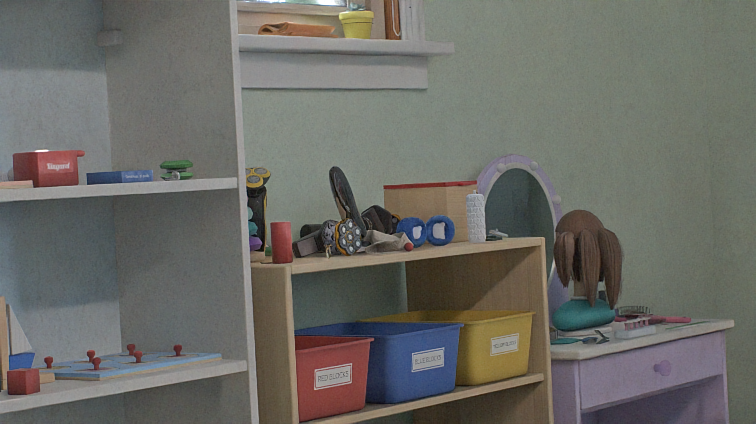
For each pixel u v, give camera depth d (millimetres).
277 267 3133
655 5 4869
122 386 2879
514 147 4328
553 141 4461
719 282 5081
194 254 3165
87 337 3218
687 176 4980
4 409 2692
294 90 3711
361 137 3877
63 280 3178
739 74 5015
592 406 3843
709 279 5062
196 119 3147
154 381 2934
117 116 3259
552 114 4461
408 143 4005
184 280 3182
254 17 3694
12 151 3096
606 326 4141
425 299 3923
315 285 3746
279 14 3754
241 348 3112
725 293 5072
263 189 3437
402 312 3972
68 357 3182
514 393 3800
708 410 4329
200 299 3162
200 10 3130
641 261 4775
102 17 3266
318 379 3219
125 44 3238
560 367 3811
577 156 4545
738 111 5022
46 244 3149
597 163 4618
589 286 4046
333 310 3789
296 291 3699
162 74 3189
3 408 2690
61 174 2918
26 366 2918
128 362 3051
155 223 3216
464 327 3579
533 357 3768
